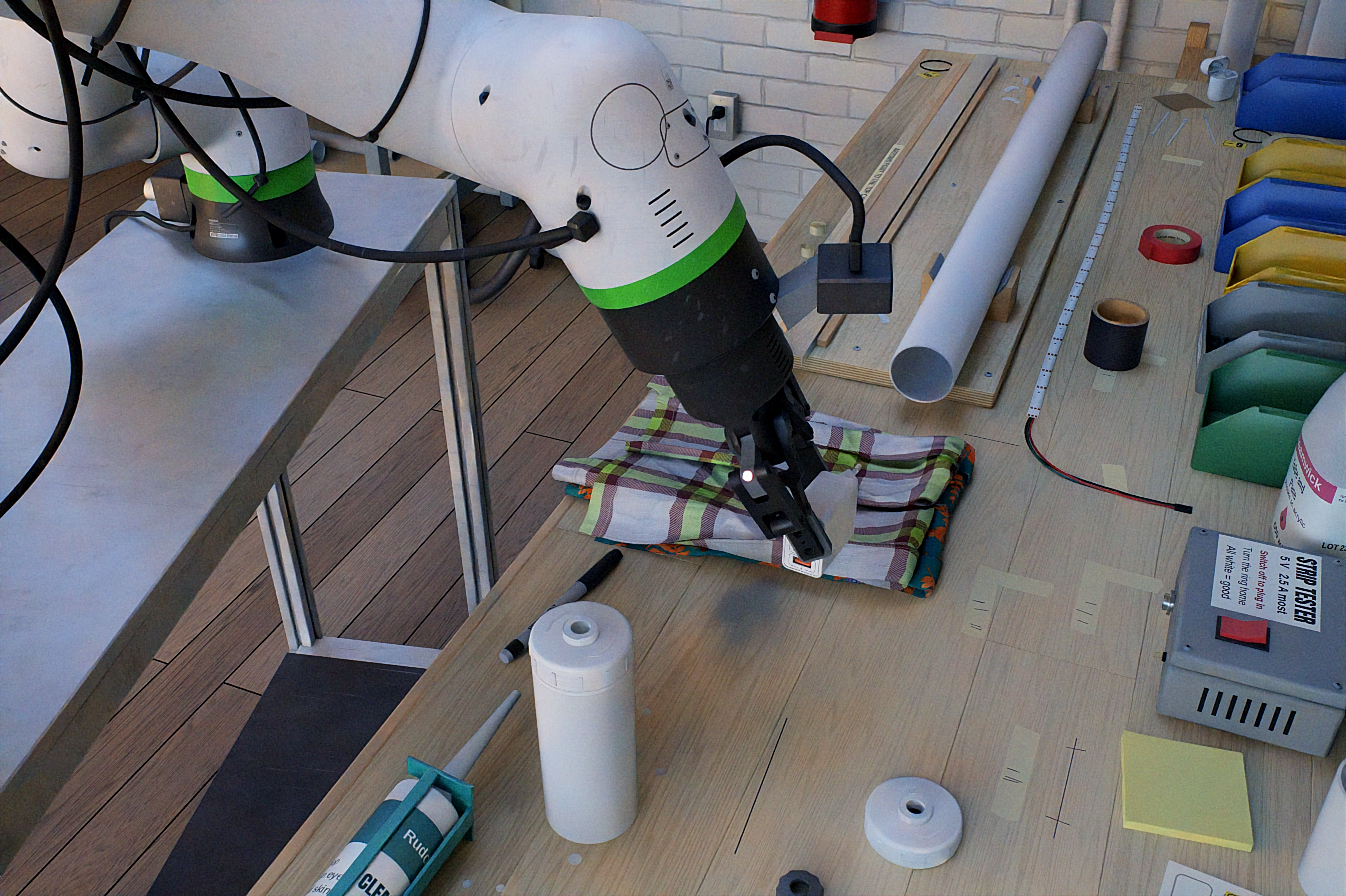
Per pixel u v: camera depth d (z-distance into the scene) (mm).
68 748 888
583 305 3248
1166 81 1941
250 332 1284
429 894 789
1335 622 889
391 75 725
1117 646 960
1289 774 861
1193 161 1694
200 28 684
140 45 697
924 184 1577
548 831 826
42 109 1155
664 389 1218
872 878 796
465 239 3495
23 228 3629
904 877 797
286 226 728
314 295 1345
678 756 876
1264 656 863
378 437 2779
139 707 2142
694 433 1174
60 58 640
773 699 919
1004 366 1249
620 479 1078
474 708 913
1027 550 1051
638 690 926
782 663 948
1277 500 1103
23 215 3698
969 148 1689
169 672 2208
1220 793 838
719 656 954
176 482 1081
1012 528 1074
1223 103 1865
